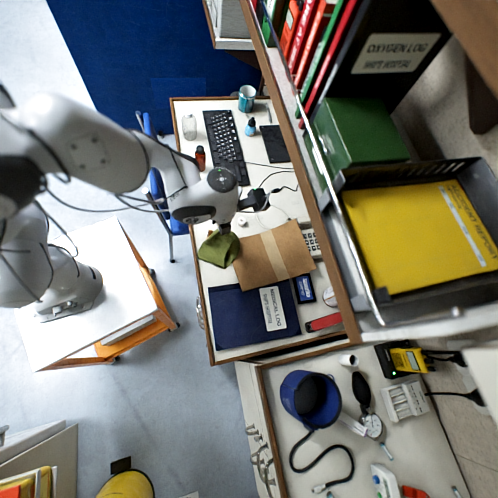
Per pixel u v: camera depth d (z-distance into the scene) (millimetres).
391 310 558
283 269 1040
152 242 1783
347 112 565
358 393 766
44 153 357
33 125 343
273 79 728
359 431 685
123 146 424
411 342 871
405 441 767
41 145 351
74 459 1302
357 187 575
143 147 474
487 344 342
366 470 725
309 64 667
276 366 783
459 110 625
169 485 1346
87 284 837
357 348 840
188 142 1207
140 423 1417
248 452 1447
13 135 340
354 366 819
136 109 1845
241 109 1311
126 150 430
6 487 715
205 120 1252
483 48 318
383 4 428
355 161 518
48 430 1168
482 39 318
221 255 1016
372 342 855
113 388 1453
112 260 952
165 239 1805
